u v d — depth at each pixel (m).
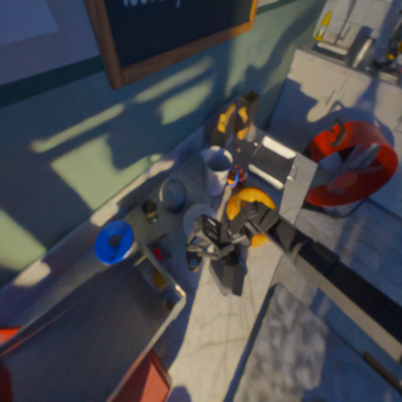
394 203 1.739
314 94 1.644
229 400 0.407
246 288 0.524
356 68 1.407
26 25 0.250
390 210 1.754
